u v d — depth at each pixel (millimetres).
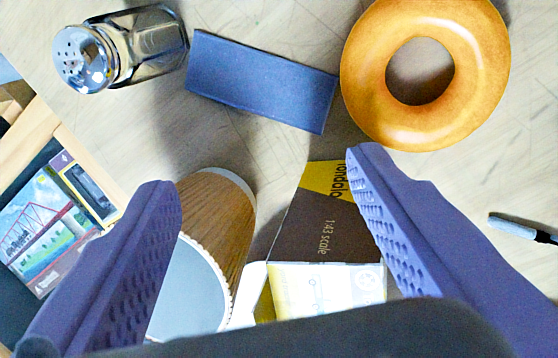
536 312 56
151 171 358
